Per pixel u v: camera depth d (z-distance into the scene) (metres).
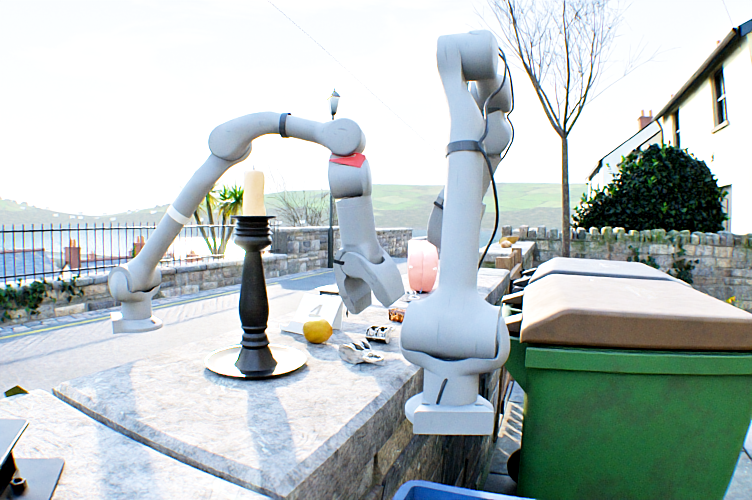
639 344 0.629
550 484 0.704
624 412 0.651
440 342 0.466
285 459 0.383
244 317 0.632
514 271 2.509
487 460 1.934
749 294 4.074
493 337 0.443
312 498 0.378
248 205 0.629
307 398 0.537
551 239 5.039
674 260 4.459
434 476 0.917
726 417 0.585
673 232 4.460
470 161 0.494
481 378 1.495
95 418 0.454
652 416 0.634
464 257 0.480
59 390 0.494
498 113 0.719
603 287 0.888
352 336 0.850
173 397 0.508
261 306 0.637
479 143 0.490
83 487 0.294
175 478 0.335
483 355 0.452
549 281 1.011
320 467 0.394
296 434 0.436
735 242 4.142
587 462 0.678
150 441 0.409
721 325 0.578
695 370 0.596
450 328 0.461
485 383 1.601
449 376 0.463
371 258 0.766
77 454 0.344
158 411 0.463
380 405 0.540
